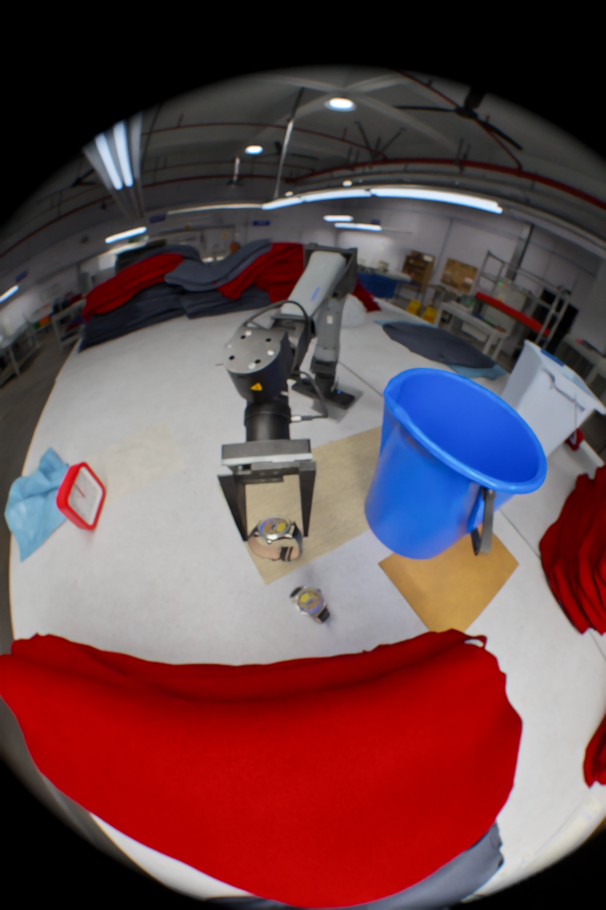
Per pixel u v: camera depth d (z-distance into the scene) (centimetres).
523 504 64.4
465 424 47.4
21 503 32.0
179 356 83.8
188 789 6.6
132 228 314.7
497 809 6.7
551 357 67.6
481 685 17.2
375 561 47.9
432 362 112.2
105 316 82.3
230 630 36.2
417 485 34.4
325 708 12.3
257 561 43.7
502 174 139.0
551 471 78.6
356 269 38.7
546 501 67.6
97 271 349.1
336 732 11.0
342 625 39.9
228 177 331.8
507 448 41.3
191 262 92.2
